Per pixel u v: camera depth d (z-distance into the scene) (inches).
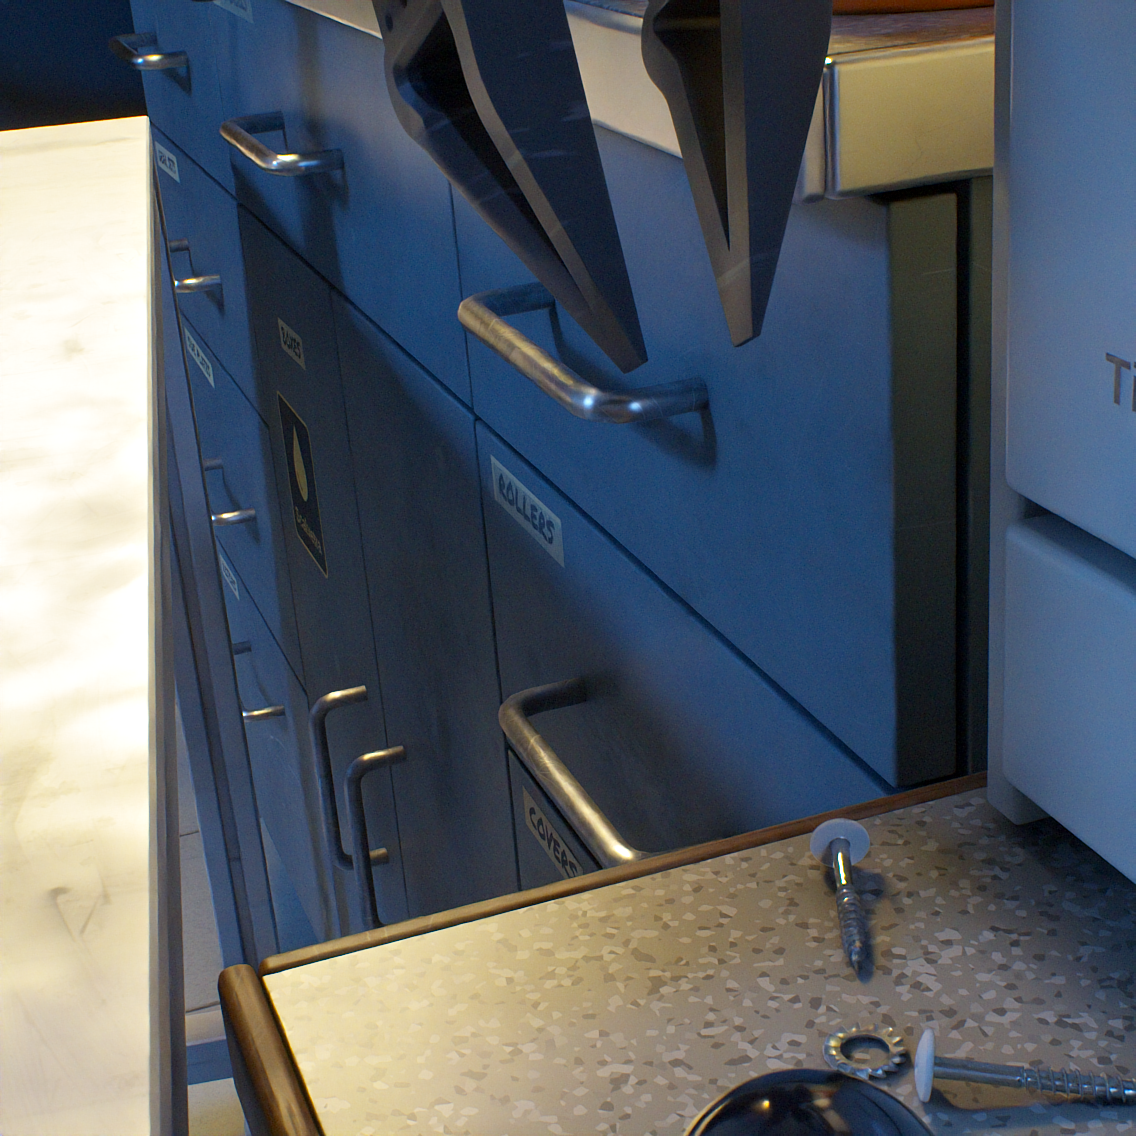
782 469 20.08
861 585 18.86
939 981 14.15
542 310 26.60
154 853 14.66
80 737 16.45
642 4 20.16
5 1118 11.81
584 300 14.78
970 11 17.86
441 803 39.43
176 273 61.08
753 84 14.48
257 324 48.72
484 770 35.30
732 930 14.95
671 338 22.28
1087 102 12.37
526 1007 14.25
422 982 14.64
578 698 28.29
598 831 24.43
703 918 15.14
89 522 21.21
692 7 15.80
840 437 18.64
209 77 48.05
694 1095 13.18
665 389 21.47
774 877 15.60
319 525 46.09
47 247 34.01
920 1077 12.76
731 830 23.69
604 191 14.23
